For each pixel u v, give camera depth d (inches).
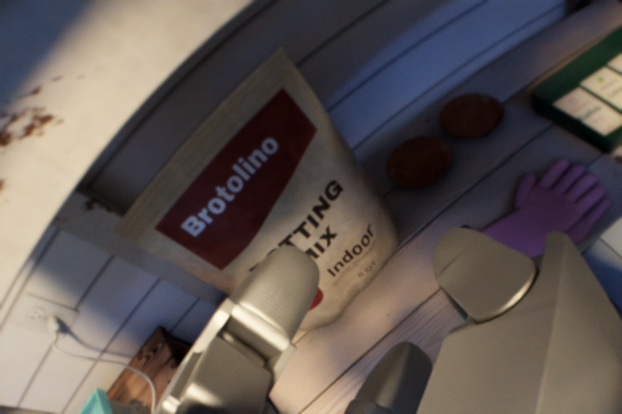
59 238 20.05
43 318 23.17
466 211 23.28
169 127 19.15
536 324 2.03
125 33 2.89
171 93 17.48
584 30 21.39
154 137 19.10
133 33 2.94
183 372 3.82
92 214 18.15
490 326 2.34
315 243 18.88
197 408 3.65
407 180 24.85
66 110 3.19
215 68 17.66
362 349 24.62
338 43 20.03
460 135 23.37
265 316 4.61
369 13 18.96
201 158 13.74
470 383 2.21
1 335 21.73
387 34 20.89
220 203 15.18
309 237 18.43
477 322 2.60
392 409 5.58
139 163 19.85
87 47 2.76
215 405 3.66
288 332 4.81
